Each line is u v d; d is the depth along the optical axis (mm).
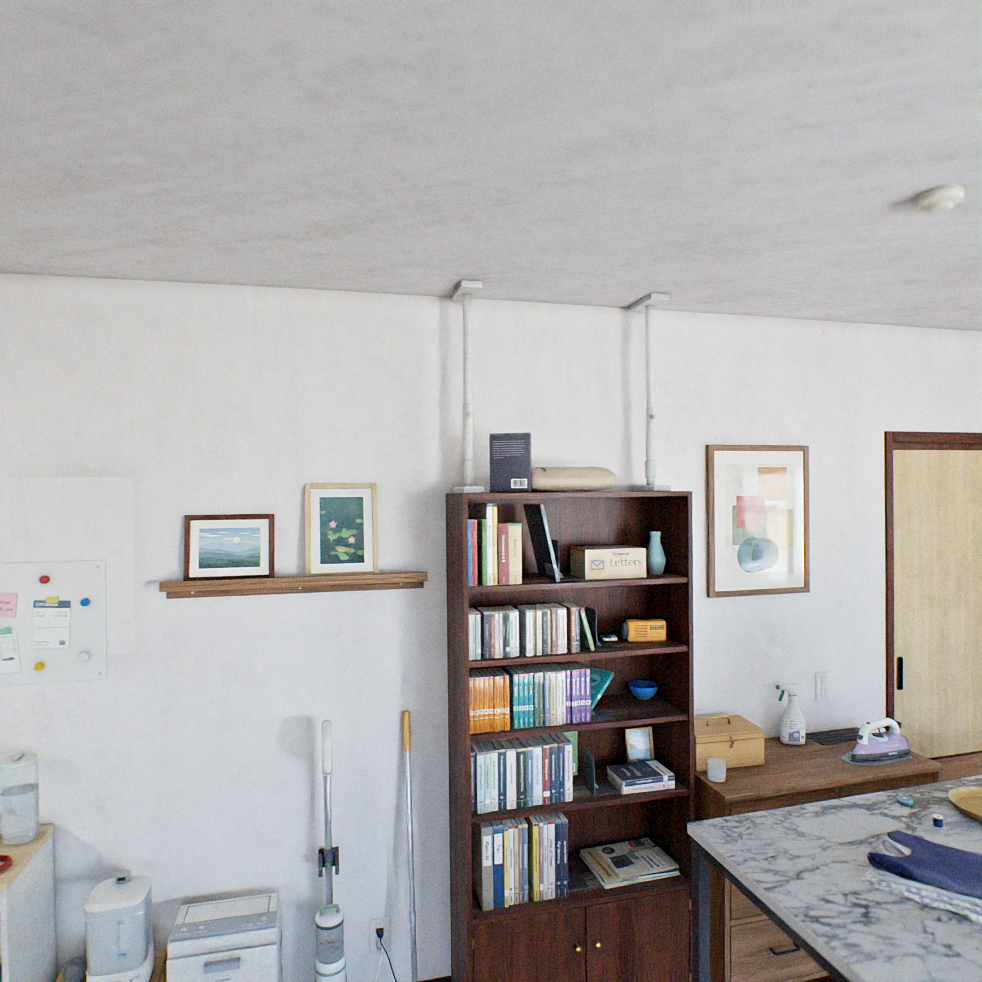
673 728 2405
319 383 2303
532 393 2486
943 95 1177
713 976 2276
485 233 1815
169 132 1280
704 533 2657
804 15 976
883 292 2387
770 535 2707
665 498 2447
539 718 2210
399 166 1433
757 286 2311
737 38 1028
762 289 2346
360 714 2336
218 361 2224
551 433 2504
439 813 2402
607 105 1210
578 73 1115
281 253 1946
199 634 2210
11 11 944
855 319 2771
